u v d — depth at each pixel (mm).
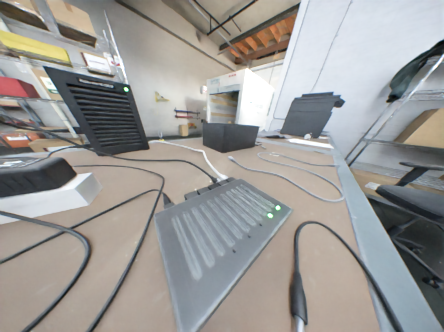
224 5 3501
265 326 72
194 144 533
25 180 115
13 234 113
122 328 68
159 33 3781
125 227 128
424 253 957
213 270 75
